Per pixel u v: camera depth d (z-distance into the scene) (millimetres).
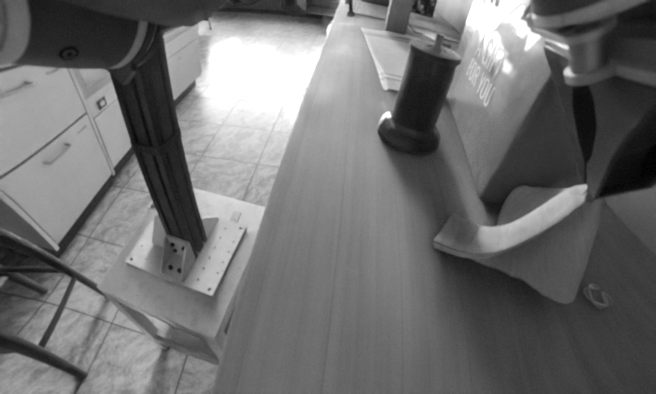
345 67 432
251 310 169
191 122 1838
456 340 167
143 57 149
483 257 189
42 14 87
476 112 290
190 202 566
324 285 186
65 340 857
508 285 198
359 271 196
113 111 1253
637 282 211
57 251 1052
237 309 168
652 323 185
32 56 94
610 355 164
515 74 212
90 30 104
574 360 159
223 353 149
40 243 979
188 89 2092
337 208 232
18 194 817
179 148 480
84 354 839
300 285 184
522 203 224
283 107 2064
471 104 306
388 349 161
